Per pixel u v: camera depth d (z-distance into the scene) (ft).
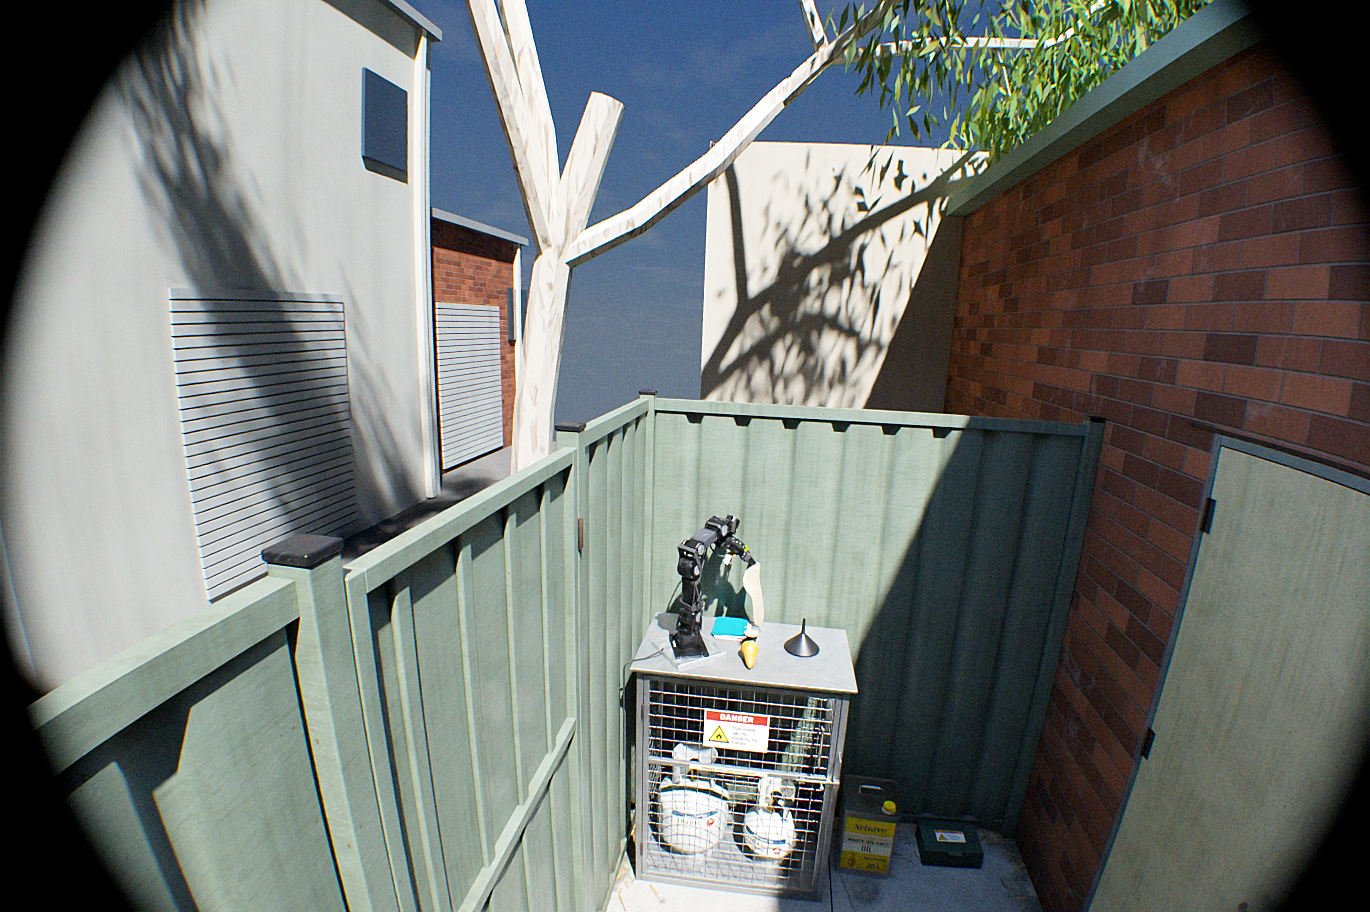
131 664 1.550
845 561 8.490
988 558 8.235
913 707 8.858
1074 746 7.604
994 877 8.345
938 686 8.738
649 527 8.631
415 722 3.026
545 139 10.430
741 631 8.269
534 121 10.303
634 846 8.849
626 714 8.281
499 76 9.405
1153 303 6.532
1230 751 4.745
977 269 13.322
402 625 2.886
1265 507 4.666
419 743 3.068
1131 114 6.907
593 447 6.069
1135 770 6.157
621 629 7.863
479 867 3.905
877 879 8.366
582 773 5.980
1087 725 7.343
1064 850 7.448
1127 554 6.842
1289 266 4.410
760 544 8.586
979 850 8.497
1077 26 11.174
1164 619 6.005
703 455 8.400
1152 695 6.059
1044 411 9.482
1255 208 4.802
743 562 8.687
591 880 6.511
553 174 10.675
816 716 9.159
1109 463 7.403
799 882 8.181
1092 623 7.513
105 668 1.508
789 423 8.231
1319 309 4.083
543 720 5.043
